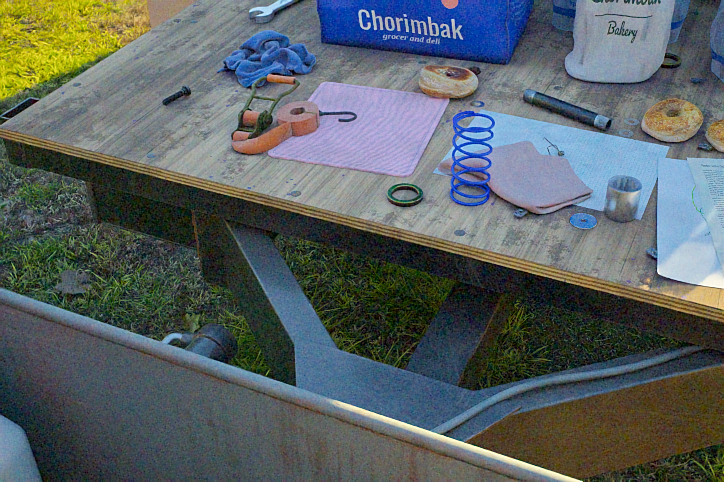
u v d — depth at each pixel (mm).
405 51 1679
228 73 1630
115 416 757
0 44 3164
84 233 2238
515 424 1089
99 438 788
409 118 1478
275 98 1467
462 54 1645
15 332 755
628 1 1492
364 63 1652
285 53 1627
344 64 1650
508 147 1345
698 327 1124
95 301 2020
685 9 1825
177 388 697
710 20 1779
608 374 1115
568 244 1202
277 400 652
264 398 657
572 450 1148
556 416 1102
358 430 631
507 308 1406
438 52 1659
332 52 1692
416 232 1231
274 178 1346
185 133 1460
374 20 1654
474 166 1310
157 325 1976
